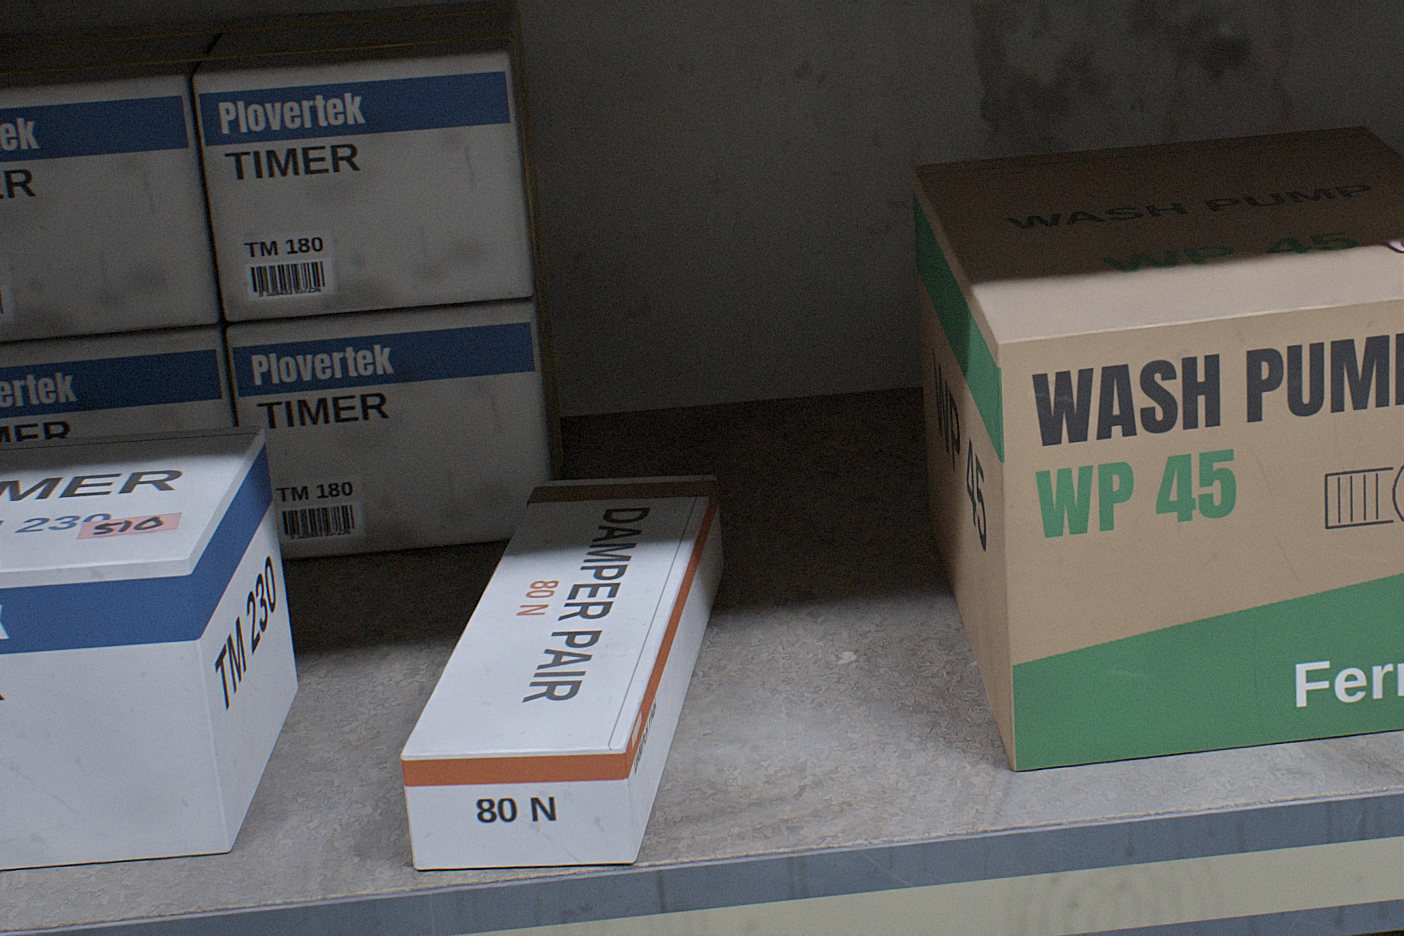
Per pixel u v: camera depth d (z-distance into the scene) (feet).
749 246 4.005
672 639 2.936
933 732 2.904
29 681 2.642
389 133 3.328
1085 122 4.018
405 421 3.427
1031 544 2.736
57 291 3.320
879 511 3.546
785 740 2.902
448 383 3.422
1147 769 2.796
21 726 2.654
